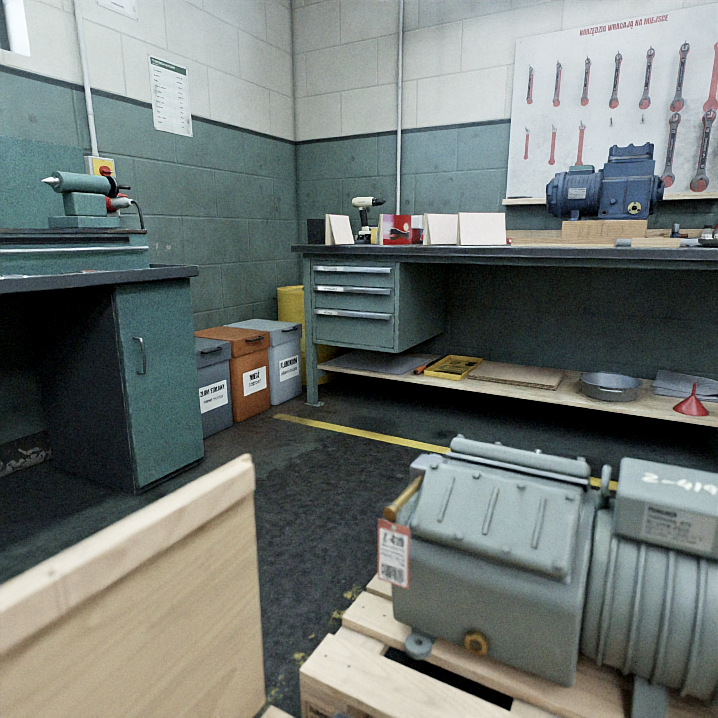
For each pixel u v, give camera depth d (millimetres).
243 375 2506
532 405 2767
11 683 475
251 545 769
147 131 2343
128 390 1719
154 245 2448
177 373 1895
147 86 2317
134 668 600
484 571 848
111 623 564
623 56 2343
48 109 1957
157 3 2313
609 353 2657
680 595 751
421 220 2957
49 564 496
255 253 3086
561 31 2440
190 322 1922
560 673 832
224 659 744
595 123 2453
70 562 499
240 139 2866
